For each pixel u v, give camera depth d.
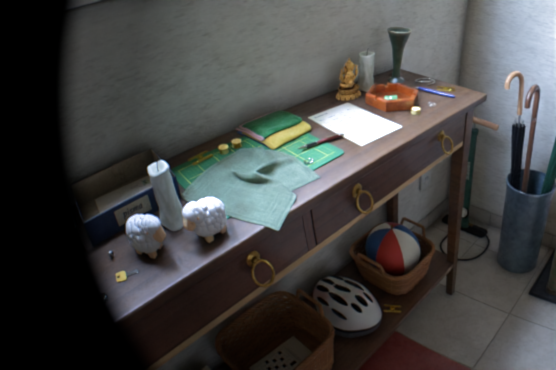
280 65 0.974
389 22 1.379
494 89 1.916
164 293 0.382
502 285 1.733
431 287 1.411
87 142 0.450
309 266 1.224
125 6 0.501
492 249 1.954
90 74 0.446
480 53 1.894
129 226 0.398
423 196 1.919
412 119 1.107
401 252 1.331
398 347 1.303
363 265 1.301
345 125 1.003
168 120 0.663
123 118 0.542
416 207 1.877
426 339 1.371
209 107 0.775
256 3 0.845
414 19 1.513
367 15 1.262
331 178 0.782
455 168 1.413
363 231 1.507
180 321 0.429
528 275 1.820
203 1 0.695
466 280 1.724
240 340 0.848
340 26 1.159
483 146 2.017
